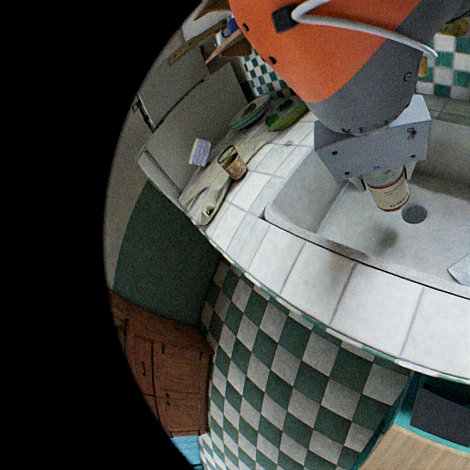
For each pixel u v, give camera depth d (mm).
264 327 954
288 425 678
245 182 356
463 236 493
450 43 344
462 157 502
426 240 486
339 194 540
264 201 329
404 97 140
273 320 984
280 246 287
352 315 248
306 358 908
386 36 64
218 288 1020
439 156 523
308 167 397
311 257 281
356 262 280
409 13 58
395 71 102
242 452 411
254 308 999
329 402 805
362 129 159
